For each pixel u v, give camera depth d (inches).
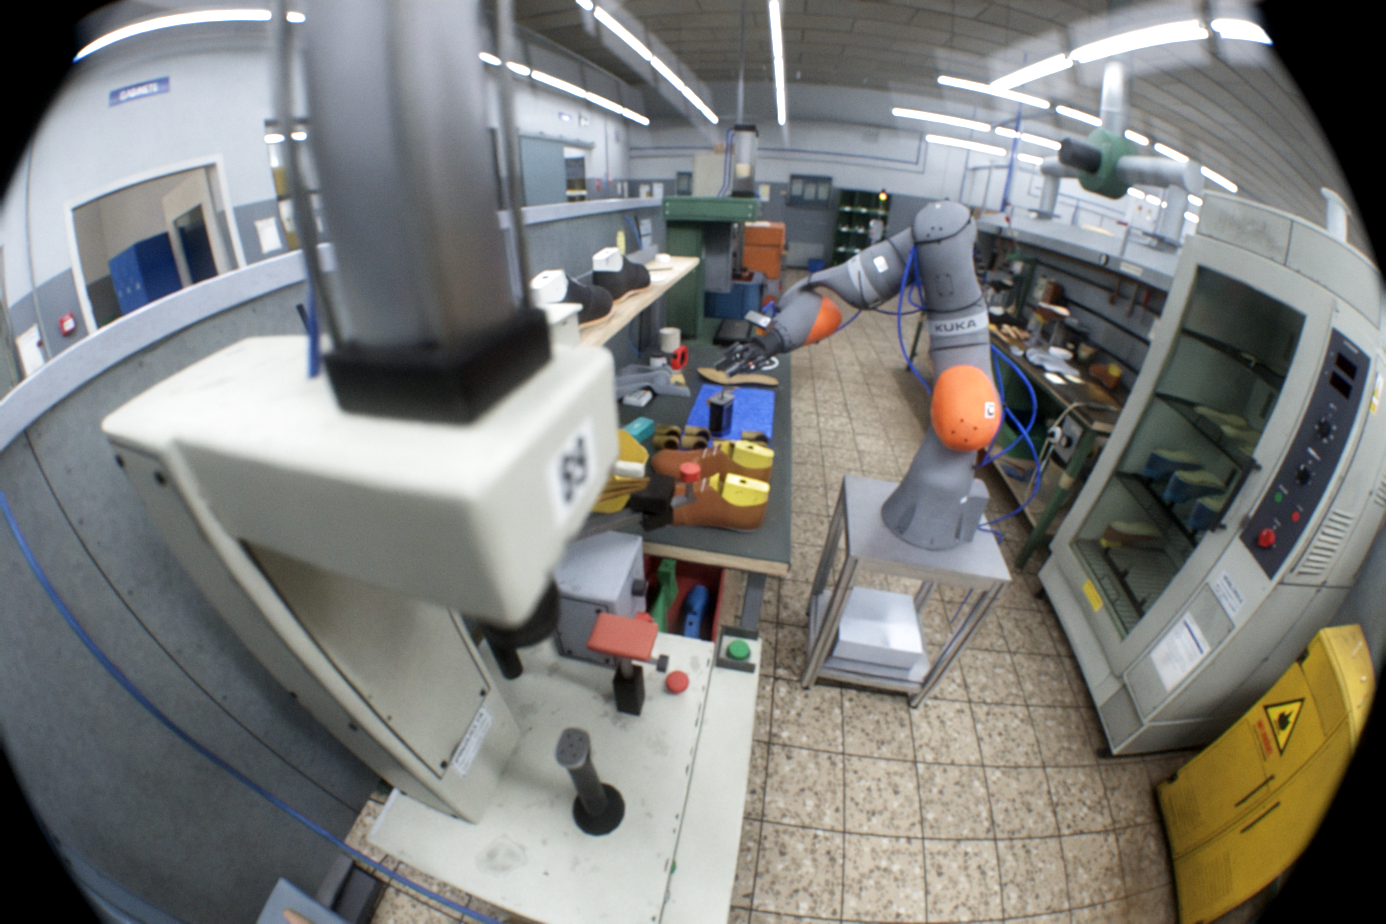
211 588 10.38
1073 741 48.10
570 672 29.66
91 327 49.18
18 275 25.70
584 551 28.62
